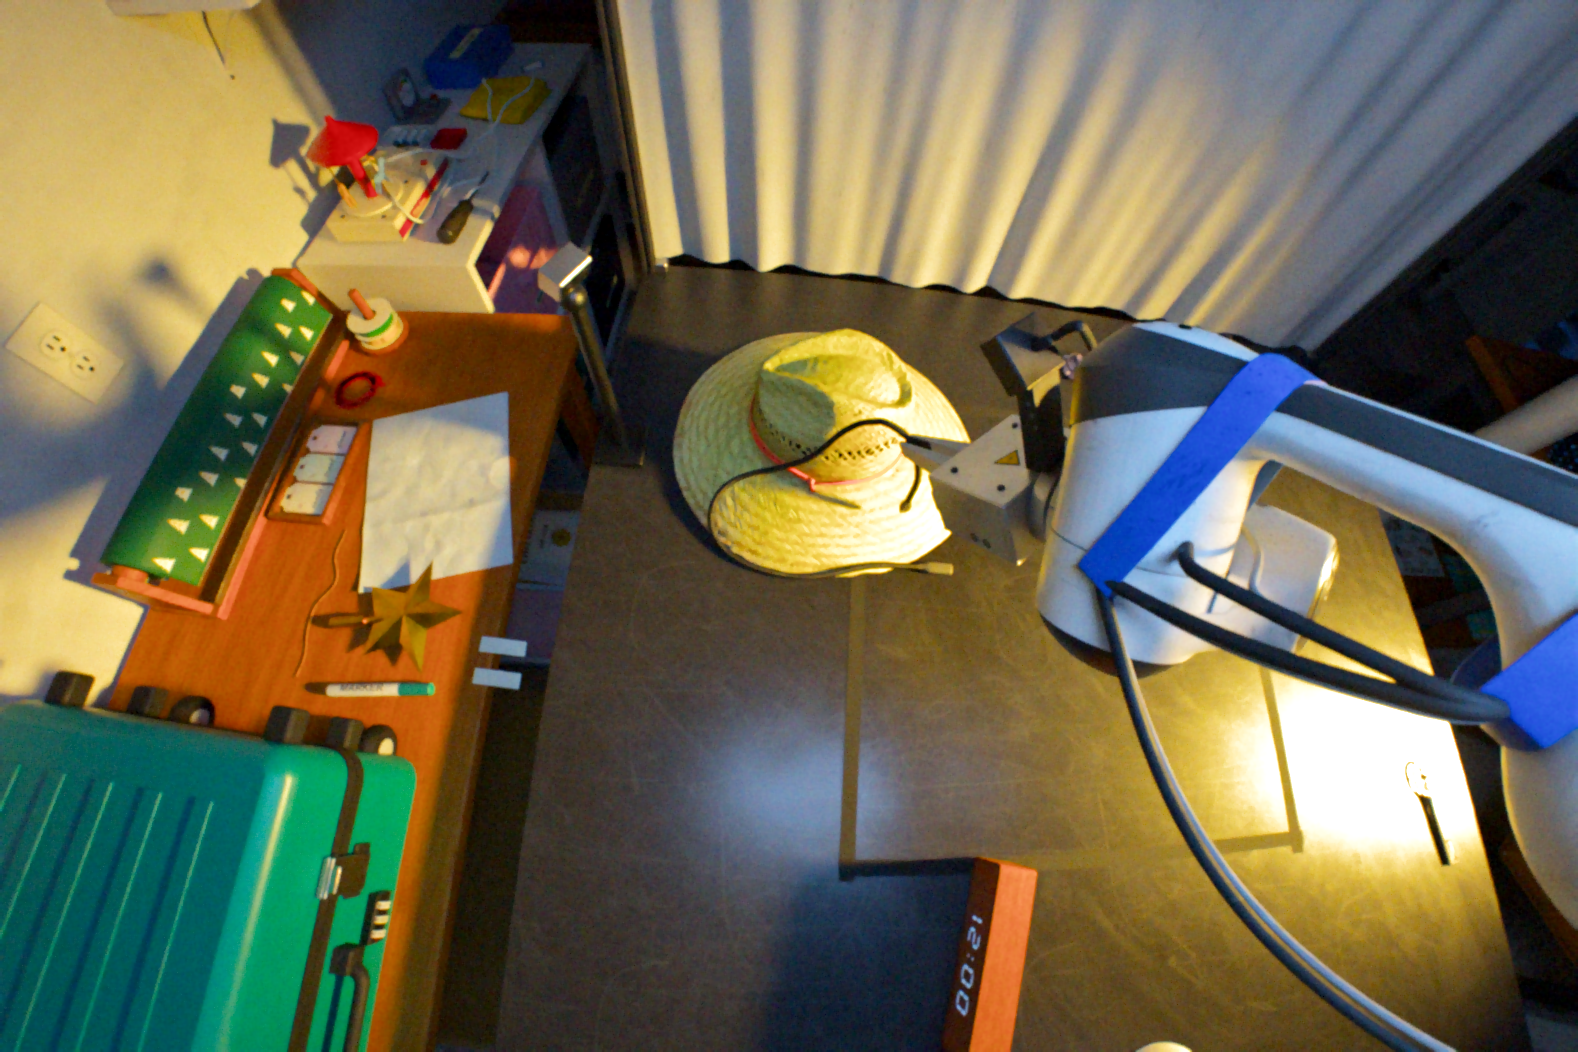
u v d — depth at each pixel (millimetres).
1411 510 174
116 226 559
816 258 912
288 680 624
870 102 678
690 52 619
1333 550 270
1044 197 781
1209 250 840
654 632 664
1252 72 592
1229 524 249
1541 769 136
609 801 579
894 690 663
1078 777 635
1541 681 132
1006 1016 459
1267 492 844
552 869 542
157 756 390
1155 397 240
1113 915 570
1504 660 155
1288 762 660
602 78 1309
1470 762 1483
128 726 400
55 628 527
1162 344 243
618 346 1824
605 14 553
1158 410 241
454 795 598
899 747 635
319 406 794
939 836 596
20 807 355
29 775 366
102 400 570
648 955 517
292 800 408
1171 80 607
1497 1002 538
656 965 514
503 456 789
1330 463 195
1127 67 607
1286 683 708
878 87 660
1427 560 1515
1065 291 941
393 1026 488
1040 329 383
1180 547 243
